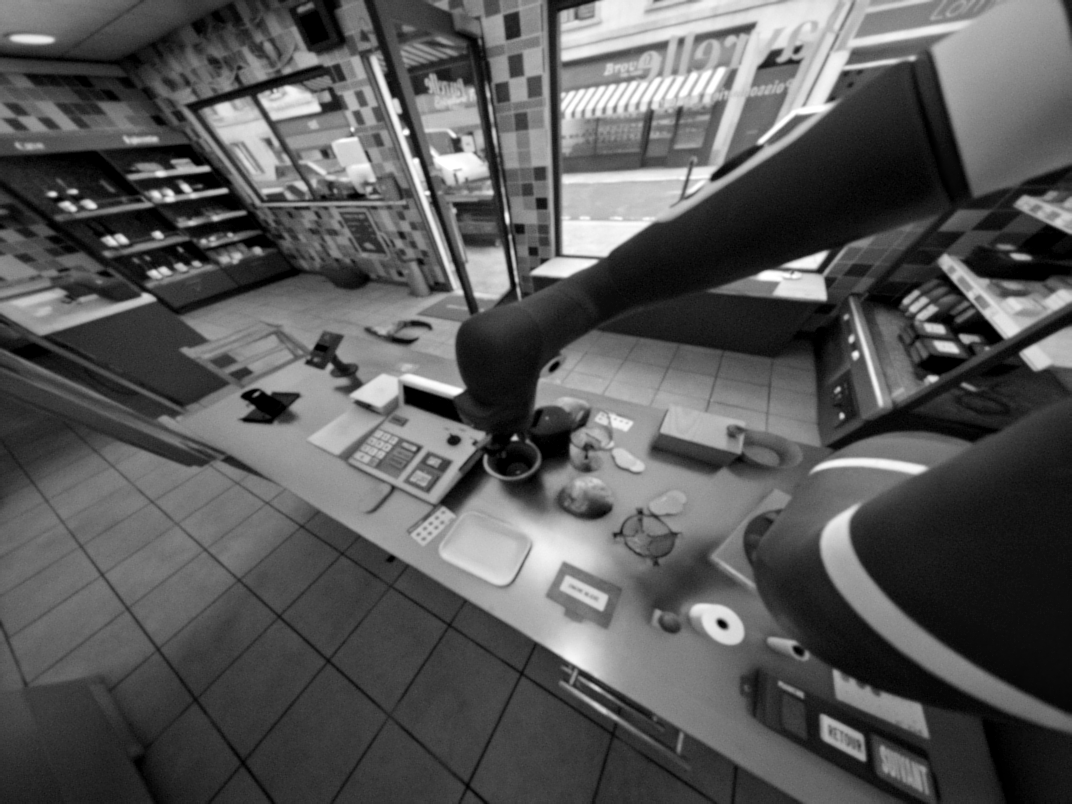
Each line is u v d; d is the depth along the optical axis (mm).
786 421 1692
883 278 1704
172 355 2113
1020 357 1228
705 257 216
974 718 363
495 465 642
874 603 139
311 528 1445
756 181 176
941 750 348
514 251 2721
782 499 567
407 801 819
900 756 329
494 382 298
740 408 1794
